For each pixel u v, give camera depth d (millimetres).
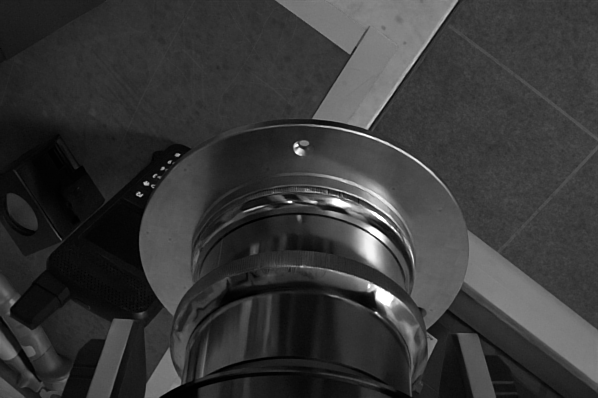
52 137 494
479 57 1280
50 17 391
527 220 1394
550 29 1208
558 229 1377
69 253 377
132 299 367
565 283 1425
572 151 1294
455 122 1357
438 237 267
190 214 264
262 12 393
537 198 1364
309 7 381
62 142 494
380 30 373
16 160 499
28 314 352
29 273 582
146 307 366
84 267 373
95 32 442
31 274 582
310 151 248
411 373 243
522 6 1208
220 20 405
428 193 256
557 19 1195
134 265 382
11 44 370
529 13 1209
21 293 600
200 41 417
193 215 264
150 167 433
